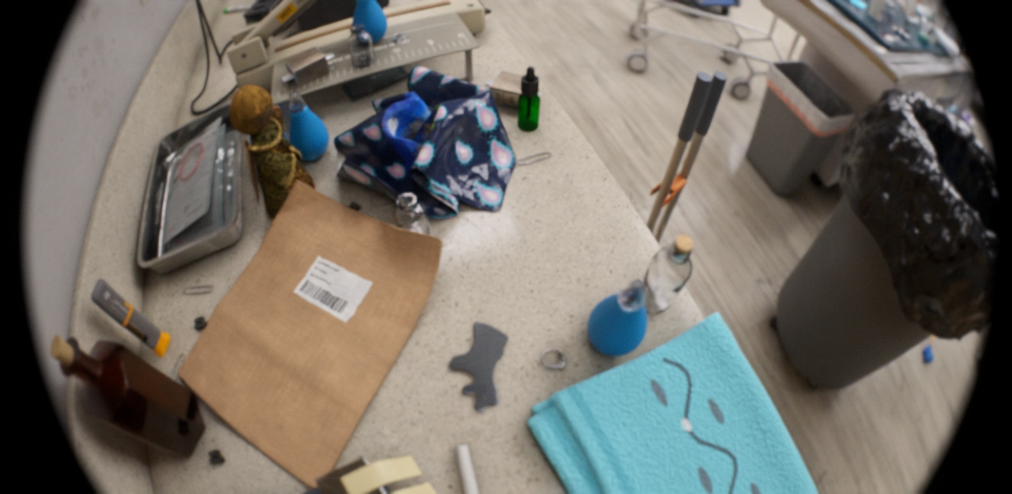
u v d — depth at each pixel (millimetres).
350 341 404
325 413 360
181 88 658
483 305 435
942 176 523
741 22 2774
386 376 390
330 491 277
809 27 1090
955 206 491
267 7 803
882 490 929
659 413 350
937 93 1083
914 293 608
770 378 1266
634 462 324
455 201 491
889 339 796
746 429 333
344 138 501
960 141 691
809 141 1435
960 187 745
